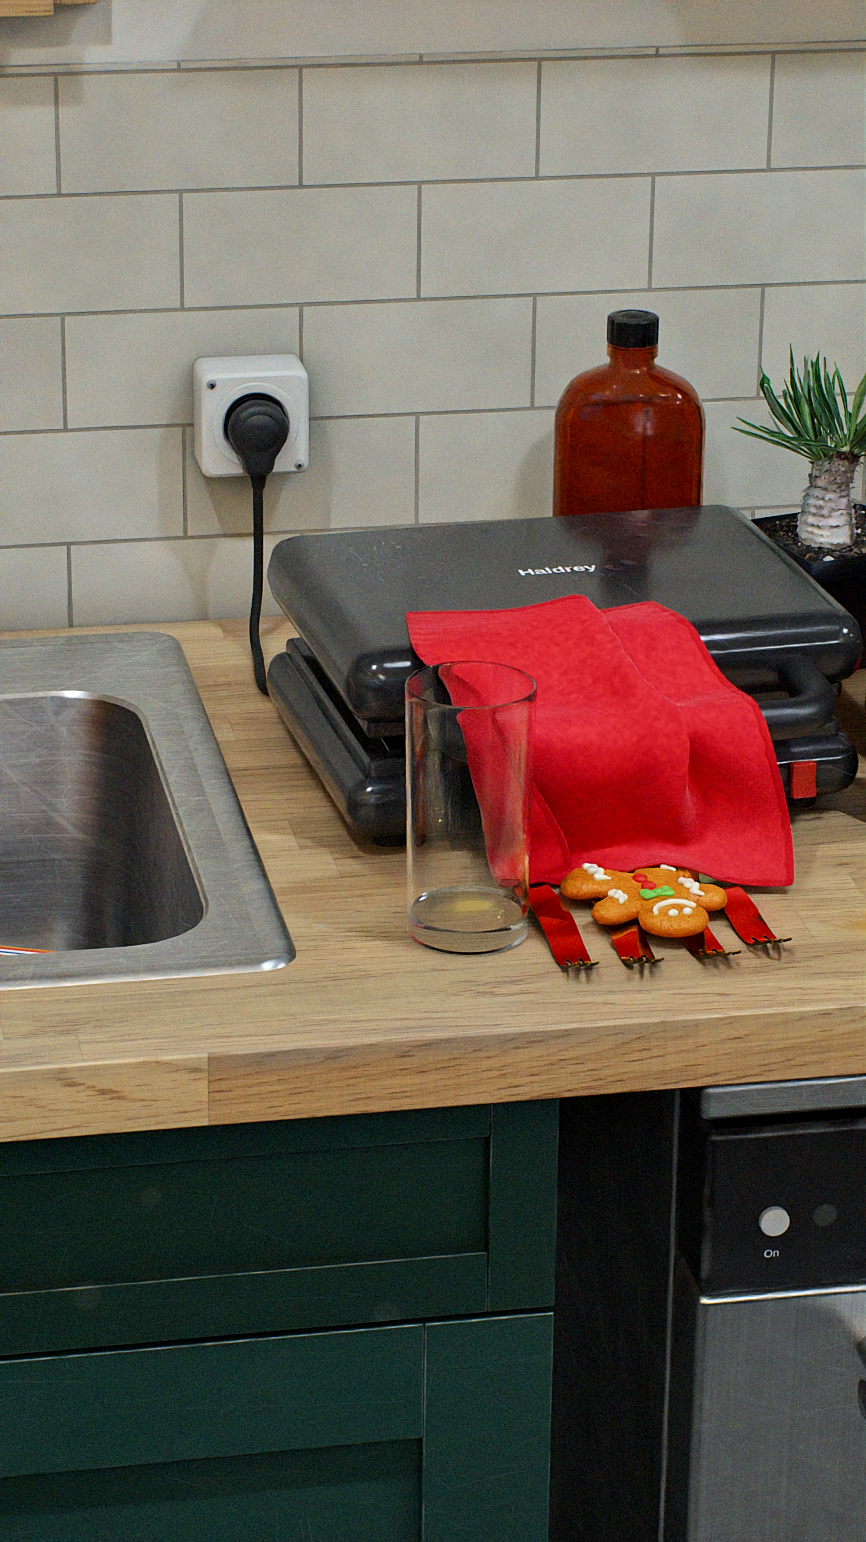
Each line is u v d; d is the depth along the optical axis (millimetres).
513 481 2460
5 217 2333
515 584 2160
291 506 2438
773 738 2059
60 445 2394
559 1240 2357
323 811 2160
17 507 2404
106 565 2430
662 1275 2091
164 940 1991
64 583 2429
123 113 2323
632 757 2029
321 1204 1972
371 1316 1994
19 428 2385
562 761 2024
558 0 2355
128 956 1972
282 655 2263
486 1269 1997
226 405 2363
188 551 2436
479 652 2068
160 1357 1979
